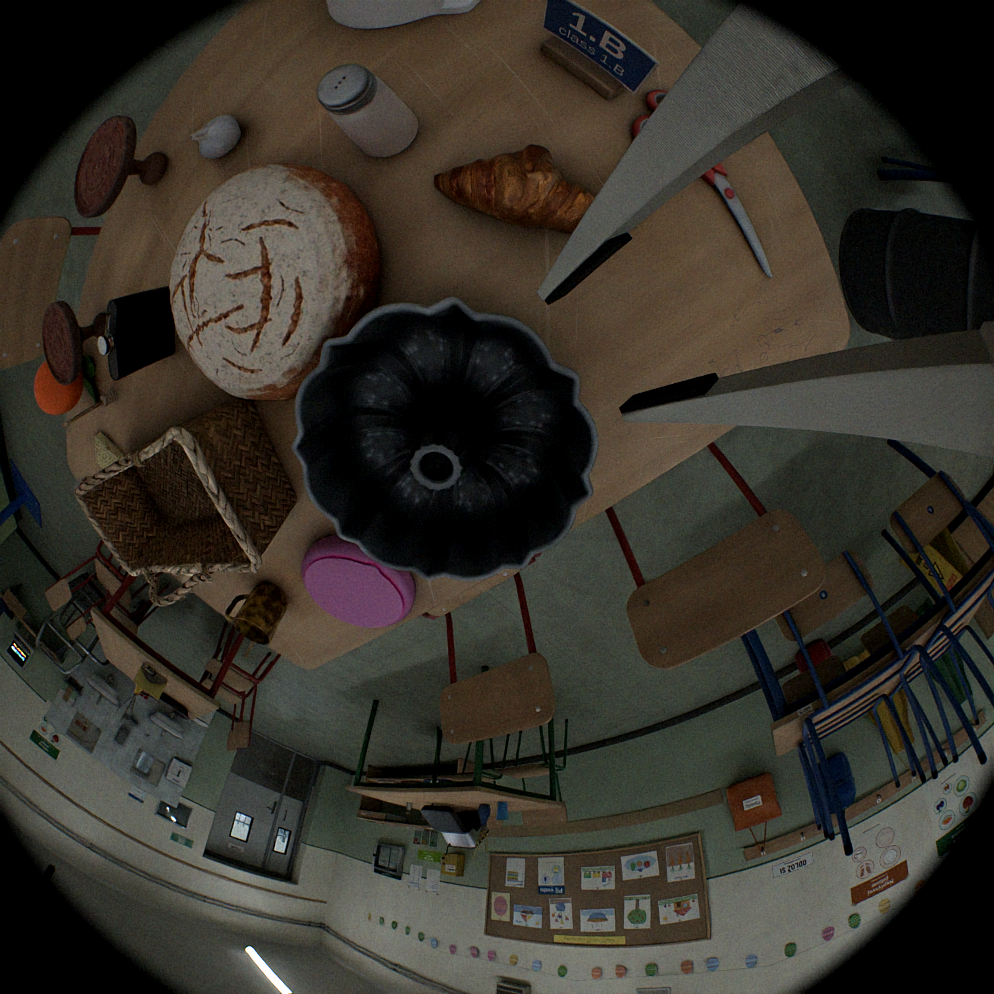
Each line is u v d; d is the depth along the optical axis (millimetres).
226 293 191
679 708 2266
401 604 482
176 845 1814
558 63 129
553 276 75
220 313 200
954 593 414
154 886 1191
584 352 307
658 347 295
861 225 397
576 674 1884
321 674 2146
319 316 229
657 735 2370
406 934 1907
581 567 1356
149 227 197
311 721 2932
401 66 135
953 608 376
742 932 738
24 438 1043
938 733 642
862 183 328
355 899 2528
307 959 1527
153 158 131
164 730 2601
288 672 2217
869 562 1278
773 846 1101
